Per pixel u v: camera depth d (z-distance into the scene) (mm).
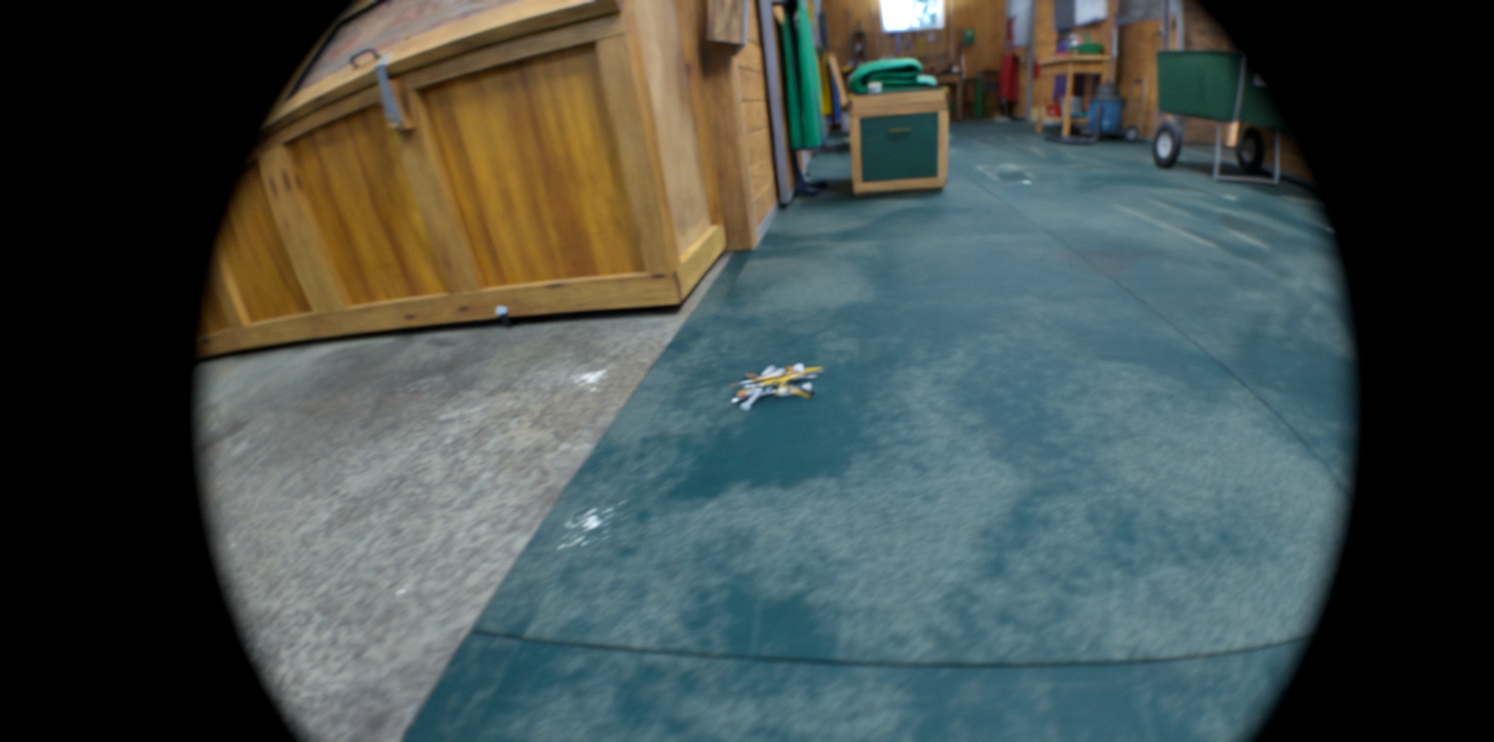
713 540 725
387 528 816
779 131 2689
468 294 1589
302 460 1049
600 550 731
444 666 578
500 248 1535
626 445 962
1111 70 4820
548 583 685
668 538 738
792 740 478
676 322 1500
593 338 1464
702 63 1789
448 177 1427
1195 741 407
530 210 1460
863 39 9378
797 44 3016
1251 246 1631
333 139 1392
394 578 713
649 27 1392
